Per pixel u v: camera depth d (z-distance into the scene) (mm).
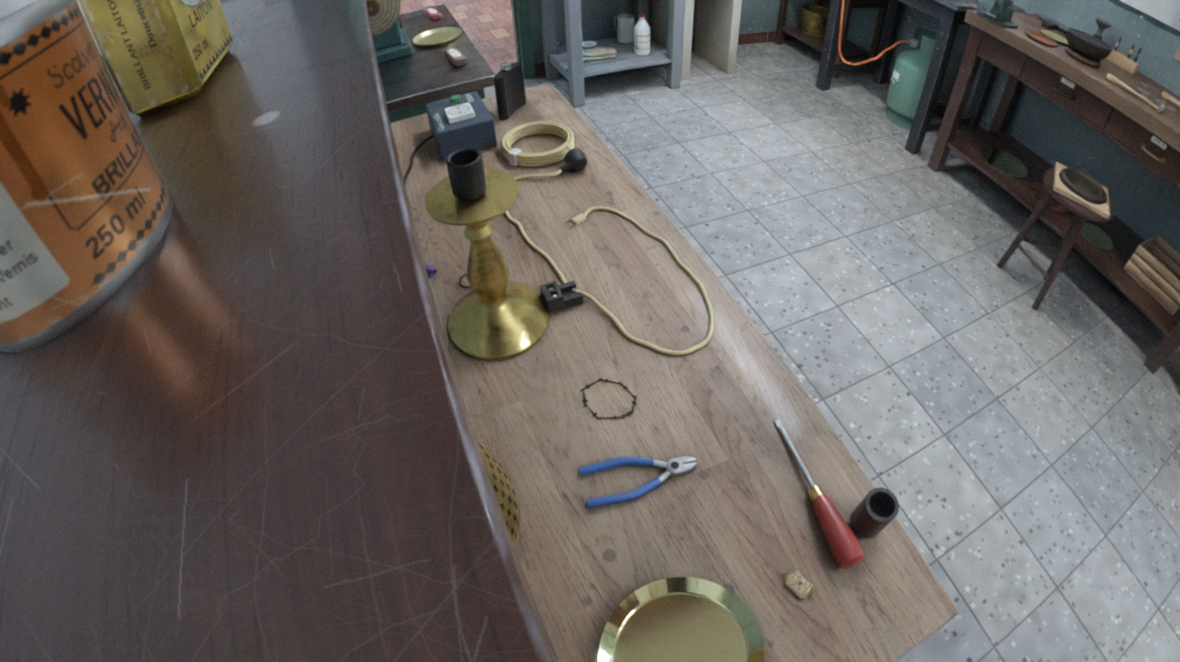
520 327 691
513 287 729
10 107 76
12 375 97
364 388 95
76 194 98
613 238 832
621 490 566
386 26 1206
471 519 79
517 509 468
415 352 100
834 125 2799
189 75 195
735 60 3174
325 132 162
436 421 90
